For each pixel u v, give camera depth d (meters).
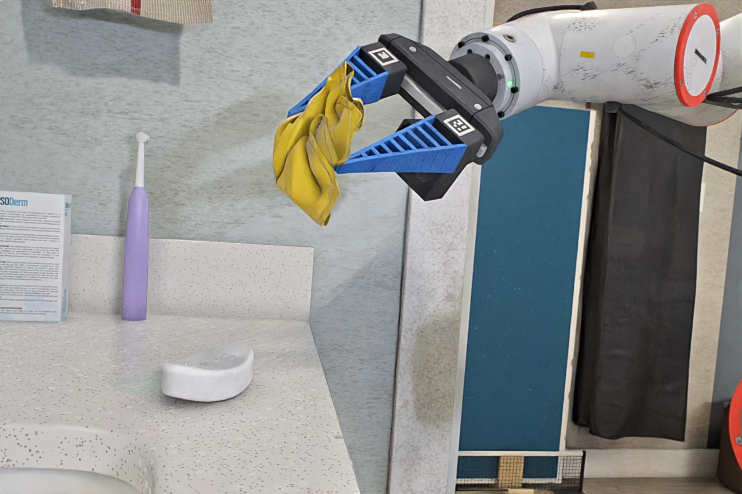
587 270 2.457
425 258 0.894
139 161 0.786
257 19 0.848
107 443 0.434
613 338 2.321
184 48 0.837
